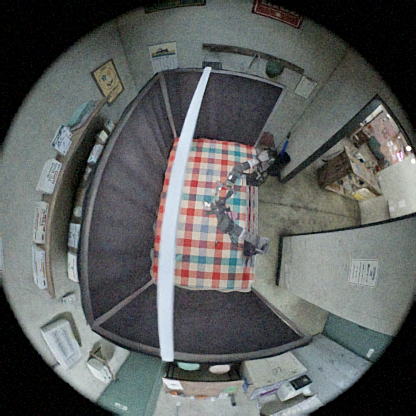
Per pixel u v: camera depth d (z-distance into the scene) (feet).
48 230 1.139
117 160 1.623
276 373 2.918
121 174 1.796
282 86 1.811
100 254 1.446
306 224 6.538
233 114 3.168
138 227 2.689
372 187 4.347
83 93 1.300
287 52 1.494
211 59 2.433
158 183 3.511
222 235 3.775
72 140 1.475
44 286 0.843
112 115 2.878
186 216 3.812
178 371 4.118
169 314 0.922
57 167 1.257
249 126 3.510
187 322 1.762
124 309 1.642
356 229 2.104
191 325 1.688
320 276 3.175
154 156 3.067
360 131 7.085
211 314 2.103
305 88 2.687
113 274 1.682
